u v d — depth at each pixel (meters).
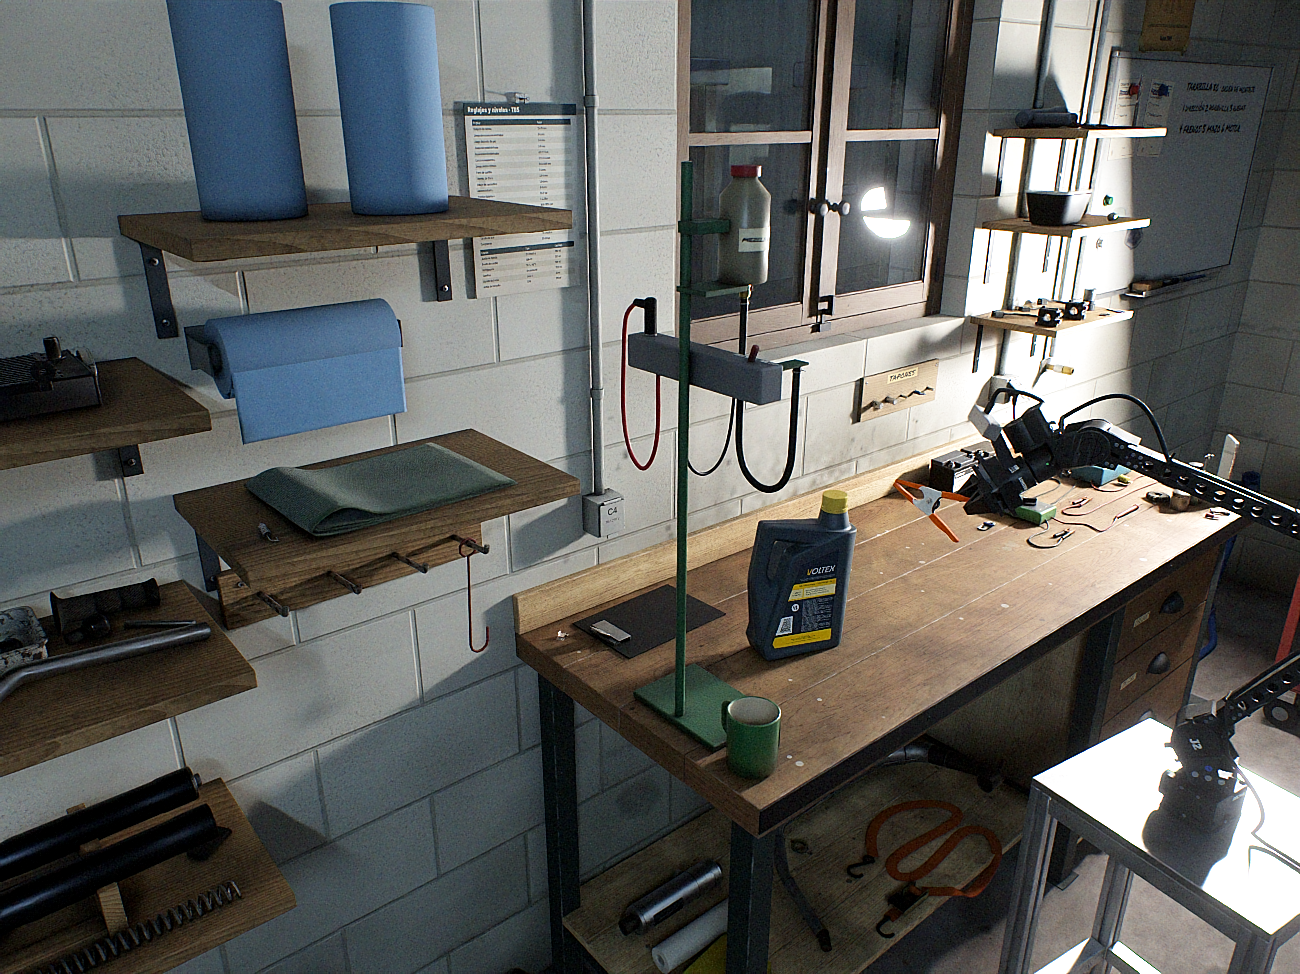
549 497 1.376
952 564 2.091
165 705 1.104
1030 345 2.750
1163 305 3.237
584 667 1.706
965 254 2.448
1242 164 3.282
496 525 1.727
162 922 1.246
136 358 1.259
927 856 2.210
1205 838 1.579
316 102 1.325
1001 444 1.575
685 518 1.420
